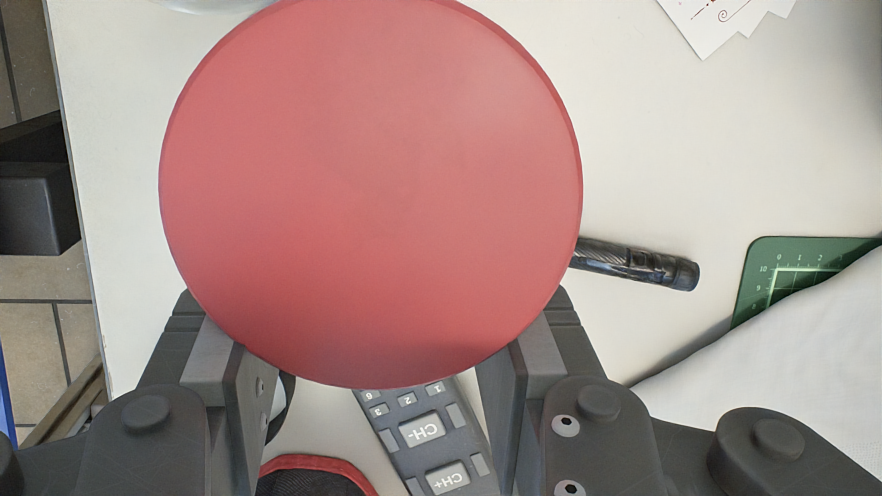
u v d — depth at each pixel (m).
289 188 0.078
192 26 0.264
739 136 0.288
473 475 0.327
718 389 0.319
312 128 0.075
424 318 0.085
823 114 0.286
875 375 0.331
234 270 0.081
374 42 0.072
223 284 0.082
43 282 0.880
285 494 0.310
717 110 0.284
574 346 0.093
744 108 0.284
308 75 0.073
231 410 0.081
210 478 0.070
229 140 0.075
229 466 0.083
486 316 0.085
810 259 0.309
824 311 0.301
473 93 0.074
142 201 0.290
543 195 0.079
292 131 0.075
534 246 0.082
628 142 0.288
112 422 0.071
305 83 0.073
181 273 0.082
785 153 0.292
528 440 0.082
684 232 0.304
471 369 0.327
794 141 0.290
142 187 0.287
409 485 0.326
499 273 0.083
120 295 0.306
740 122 0.286
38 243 0.468
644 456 0.069
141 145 0.281
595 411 0.073
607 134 0.286
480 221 0.080
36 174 0.457
